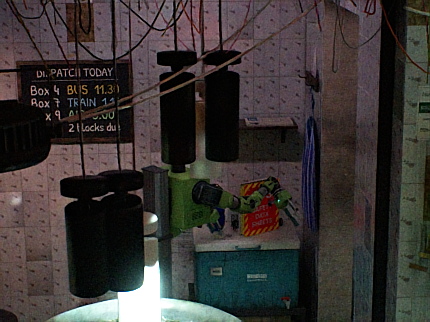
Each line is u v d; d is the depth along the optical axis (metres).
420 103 3.652
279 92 6.056
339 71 5.438
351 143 5.544
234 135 2.929
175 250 6.255
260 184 5.628
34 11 5.826
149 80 5.977
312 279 5.948
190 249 6.261
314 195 5.620
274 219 5.931
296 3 5.929
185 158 2.867
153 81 5.981
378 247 3.971
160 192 5.133
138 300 2.721
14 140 2.247
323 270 5.718
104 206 2.353
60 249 6.197
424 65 3.620
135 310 2.721
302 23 5.962
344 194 5.615
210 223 5.776
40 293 6.259
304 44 5.994
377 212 3.993
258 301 5.831
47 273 6.230
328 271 5.722
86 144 6.045
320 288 5.745
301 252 6.321
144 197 5.201
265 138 6.120
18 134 2.266
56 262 6.216
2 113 2.272
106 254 2.380
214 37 5.943
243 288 5.803
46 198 6.110
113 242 2.432
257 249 5.707
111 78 5.946
